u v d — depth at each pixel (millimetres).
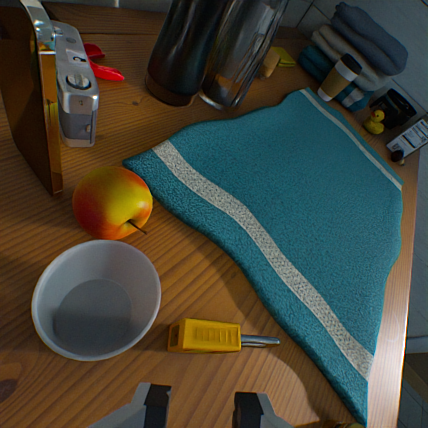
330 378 239
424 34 792
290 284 278
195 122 355
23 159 214
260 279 260
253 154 374
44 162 177
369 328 298
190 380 189
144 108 320
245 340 189
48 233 194
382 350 299
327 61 695
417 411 1436
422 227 1070
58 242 195
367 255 380
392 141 715
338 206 414
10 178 202
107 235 184
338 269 331
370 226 431
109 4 411
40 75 119
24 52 120
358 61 641
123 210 177
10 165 207
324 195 410
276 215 327
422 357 1706
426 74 835
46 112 136
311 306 276
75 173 230
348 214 416
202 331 175
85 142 244
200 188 288
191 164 301
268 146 406
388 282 378
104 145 262
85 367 164
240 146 368
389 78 772
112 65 334
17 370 149
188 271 234
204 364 199
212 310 225
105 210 171
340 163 503
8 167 205
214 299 232
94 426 79
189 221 254
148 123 309
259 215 311
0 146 211
